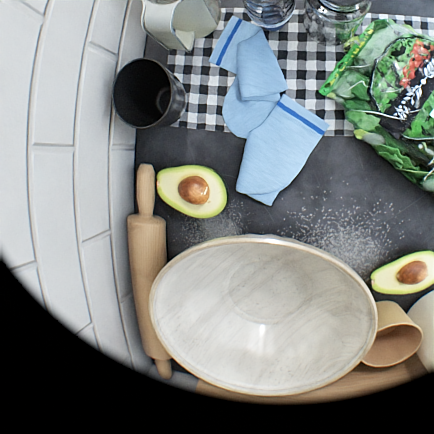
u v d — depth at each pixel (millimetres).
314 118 410
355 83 398
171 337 236
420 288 309
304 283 345
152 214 355
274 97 414
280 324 322
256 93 411
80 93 282
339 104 417
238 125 409
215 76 429
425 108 351
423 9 451
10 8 173
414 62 372
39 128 211
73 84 270
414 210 375
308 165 398
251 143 395
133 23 405
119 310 271
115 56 359
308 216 379
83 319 192
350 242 367
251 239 263
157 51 441
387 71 375
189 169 365
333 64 431
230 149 404
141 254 314
